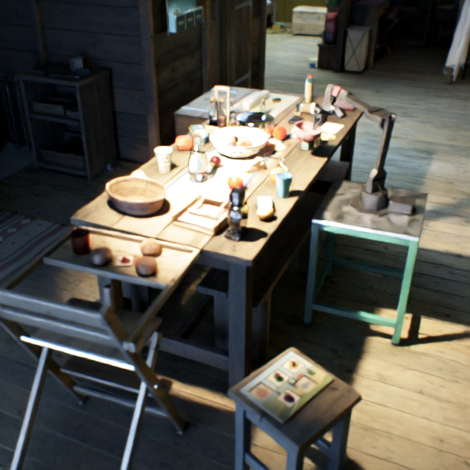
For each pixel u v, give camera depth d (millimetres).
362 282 3251
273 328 2903
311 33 9060
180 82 4751
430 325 2921
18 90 4903
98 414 2419
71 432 2337
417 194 2842
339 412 1841
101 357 1882
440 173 4541
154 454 2244
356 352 2748
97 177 4485
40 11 4436
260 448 2268
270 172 2706
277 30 9347
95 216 2330
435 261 3437
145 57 4191
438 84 6729
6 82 4917
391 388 2545
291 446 1749
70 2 4309
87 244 2076
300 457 1801
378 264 3418
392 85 6691
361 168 4627
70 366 2250
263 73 6368
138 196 2473
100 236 2205
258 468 2010
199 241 2158
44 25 4486
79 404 2467
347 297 3128
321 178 3386
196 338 2837
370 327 2908
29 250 3532
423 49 8295
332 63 7277
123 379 2189
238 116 3088
